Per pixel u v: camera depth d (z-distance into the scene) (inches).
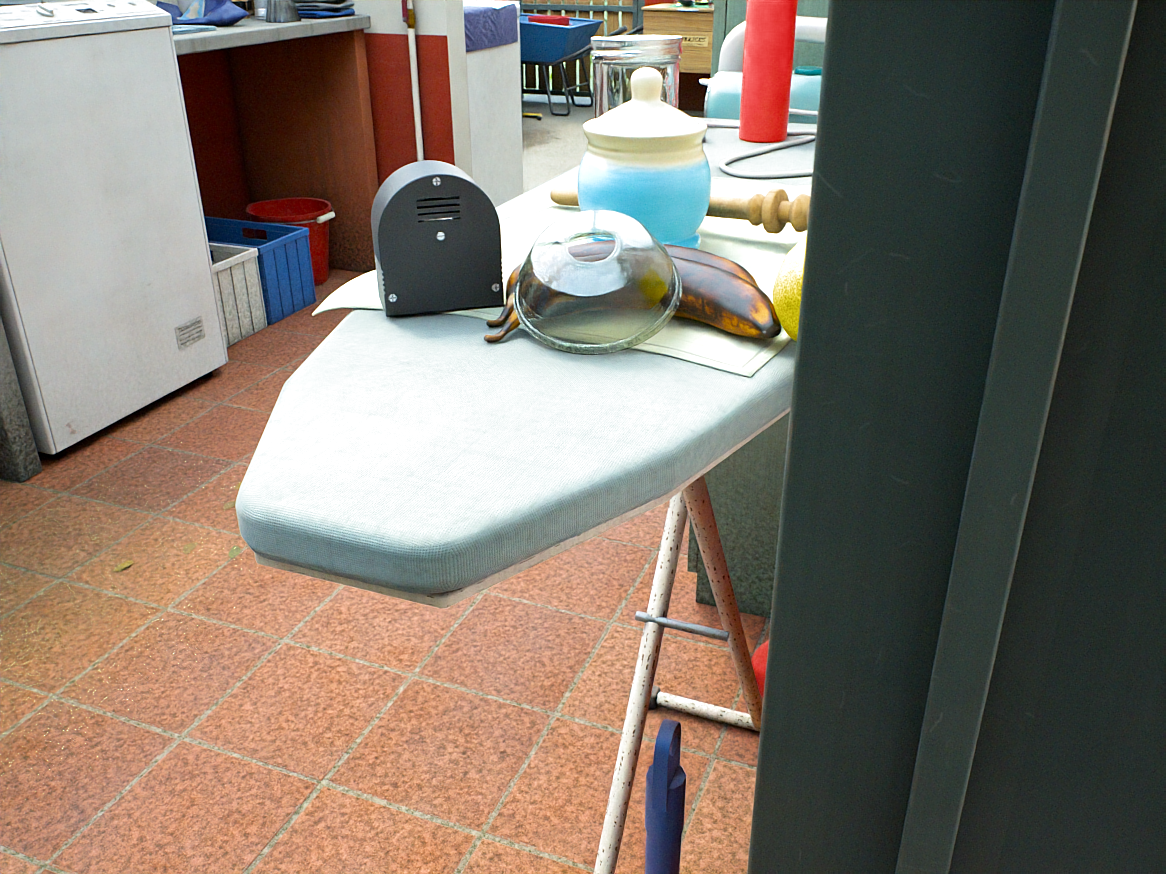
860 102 7.81
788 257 22.10
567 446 18.83
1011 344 7.68
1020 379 7.76
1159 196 7.33
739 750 60.11
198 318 106.10
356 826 55.14
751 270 28.51
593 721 62.42
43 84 84.77
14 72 82.13
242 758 59.75
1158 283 7.57
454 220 24.36
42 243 87.15
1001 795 9.95
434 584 16.21
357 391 21.12
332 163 139.54
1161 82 7.04
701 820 55.41
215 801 56.69
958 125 7.62
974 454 8.16
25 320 86.81
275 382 109.72
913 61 7.56
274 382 109.73
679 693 64.68
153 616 72.15
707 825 55.09
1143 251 7.52
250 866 52.82
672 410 20.24
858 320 8.52
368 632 70.40
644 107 28.43
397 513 16.66
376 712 63.15
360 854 53.46
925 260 8.12
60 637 70.01
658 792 21.79
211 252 136.23
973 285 8.06
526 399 20.73
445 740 60.97
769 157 43.02
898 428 8.78
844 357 8.70
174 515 84.71
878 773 10.39
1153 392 7.90
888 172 7.94
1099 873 9.91
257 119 141.05
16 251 84.93
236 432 98.75
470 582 16.57
